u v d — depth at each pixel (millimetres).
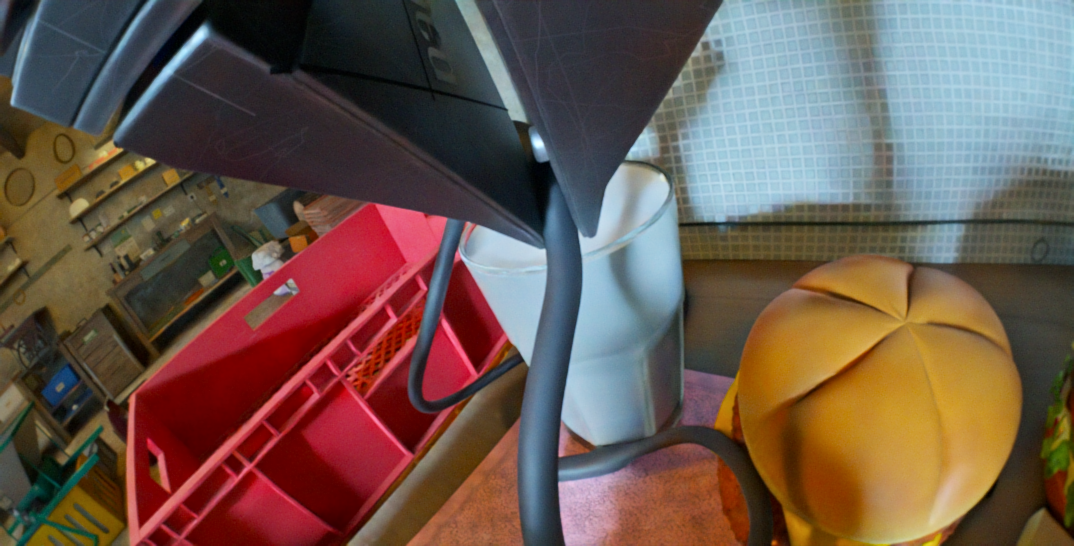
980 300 51
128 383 2484
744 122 206
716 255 274
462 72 59
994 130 81
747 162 220
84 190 2507
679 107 228
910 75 115
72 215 2318
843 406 64
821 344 80
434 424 387
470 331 434
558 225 76
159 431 399
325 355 295
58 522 672
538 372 67
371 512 316
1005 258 98
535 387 66
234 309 554
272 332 603
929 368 52
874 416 55
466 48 64
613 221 124
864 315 75
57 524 633
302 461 280
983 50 66
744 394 97
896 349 61
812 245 215
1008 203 88
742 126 209
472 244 155
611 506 155
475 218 62
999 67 61
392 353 543
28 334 1782
